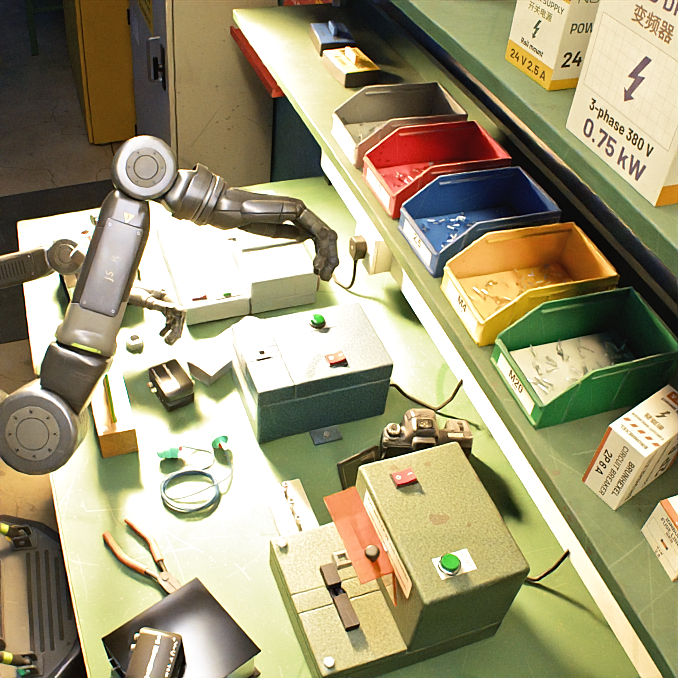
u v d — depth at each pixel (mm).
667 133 543
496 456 1348
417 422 1253
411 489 1042
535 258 969
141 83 2788
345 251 1719
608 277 876
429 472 1065
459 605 962
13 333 2622
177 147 2392
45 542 1801
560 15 654
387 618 1042
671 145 542
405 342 1531
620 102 580
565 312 855
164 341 1401
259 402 1251
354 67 1305
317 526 1201
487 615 1027
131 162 805
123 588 1110
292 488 1248
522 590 1164
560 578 1183
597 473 737
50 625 1651
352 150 1126
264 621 1096
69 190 3246
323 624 1028
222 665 959
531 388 797
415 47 1369
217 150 2446
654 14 523
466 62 755
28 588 1708
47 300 1530
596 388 788
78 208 3159
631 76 562
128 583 1117
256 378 1255
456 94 1271
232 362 1391
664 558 690
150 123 2733
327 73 1346
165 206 855
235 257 1580
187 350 1466
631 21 546
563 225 944
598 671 1073
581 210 1033
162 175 817
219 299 1500
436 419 1281
